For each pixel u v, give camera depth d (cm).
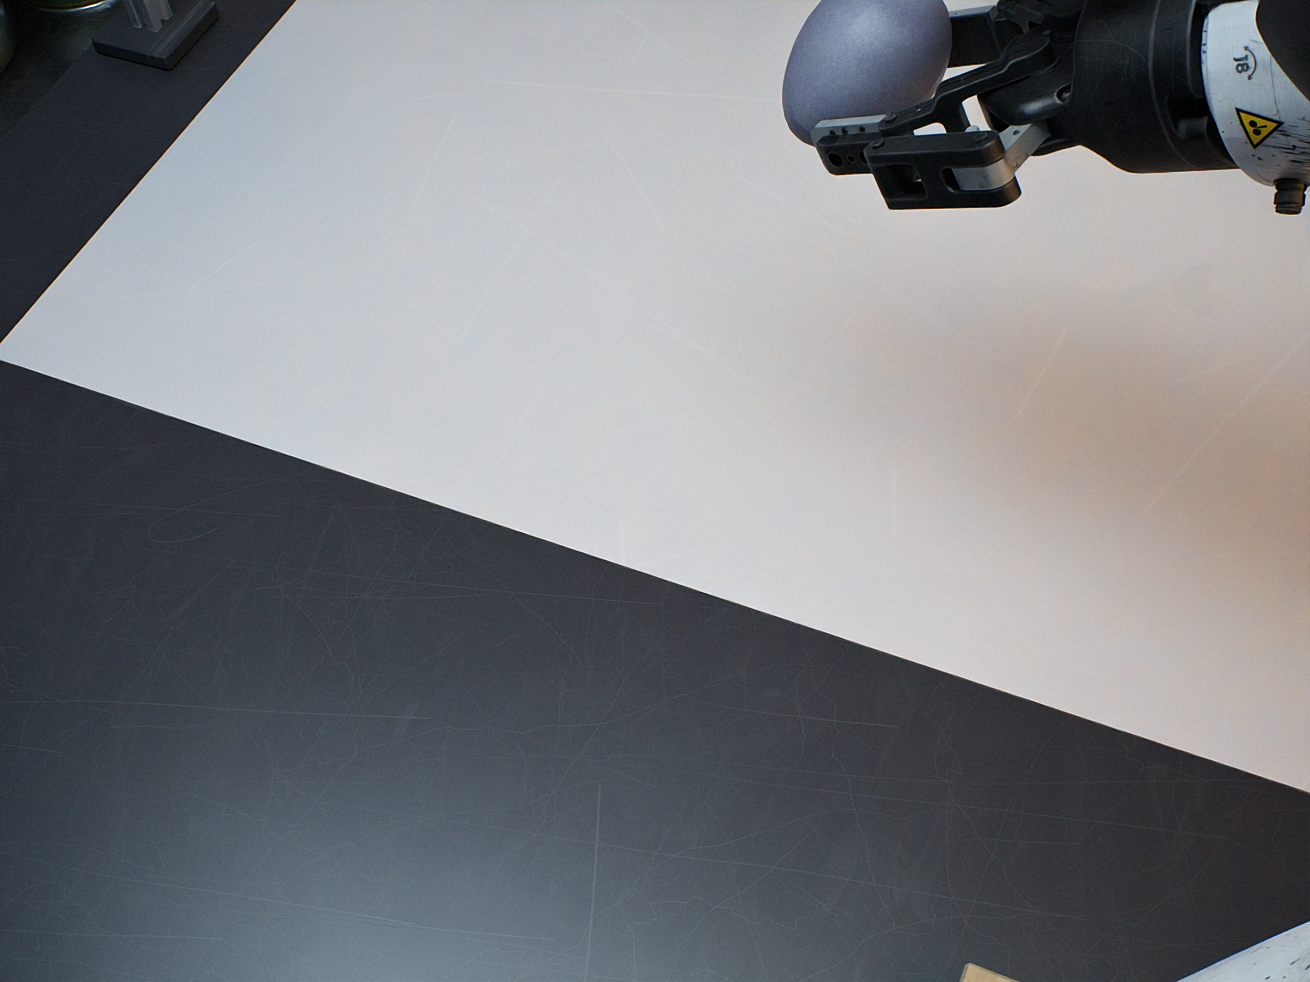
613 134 101.6
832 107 67.0
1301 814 72.4
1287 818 72.3
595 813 75.4
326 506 87.0
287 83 107.2
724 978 70.4
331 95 106.1
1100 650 77.8
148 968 73.0
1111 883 71.3
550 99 104.0
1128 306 89.9
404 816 76.2
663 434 87.6
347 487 87.7
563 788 76.3
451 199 99.5
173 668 82.0
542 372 90.9
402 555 84.8
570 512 85.2
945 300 91.3
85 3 185.0
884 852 73.1
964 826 73.4
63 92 109.0
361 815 76.4
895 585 80.9
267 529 86.5
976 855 72.6
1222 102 54.0
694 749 76.8
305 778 77.8
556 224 97.5
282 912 73.9
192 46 110.6
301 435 89.8
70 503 88.7
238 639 82.7
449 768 77.4
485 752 77.7
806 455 86.0
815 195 97.0
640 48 106.1
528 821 75.5
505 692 79.5
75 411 92.5
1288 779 73.2
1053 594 79.8
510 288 94.8
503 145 101.9
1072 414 86.0
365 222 99.0
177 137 105.4
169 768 78.7
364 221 99.1
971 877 72.0
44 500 89.0
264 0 112.9
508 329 93.0
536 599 82.5
